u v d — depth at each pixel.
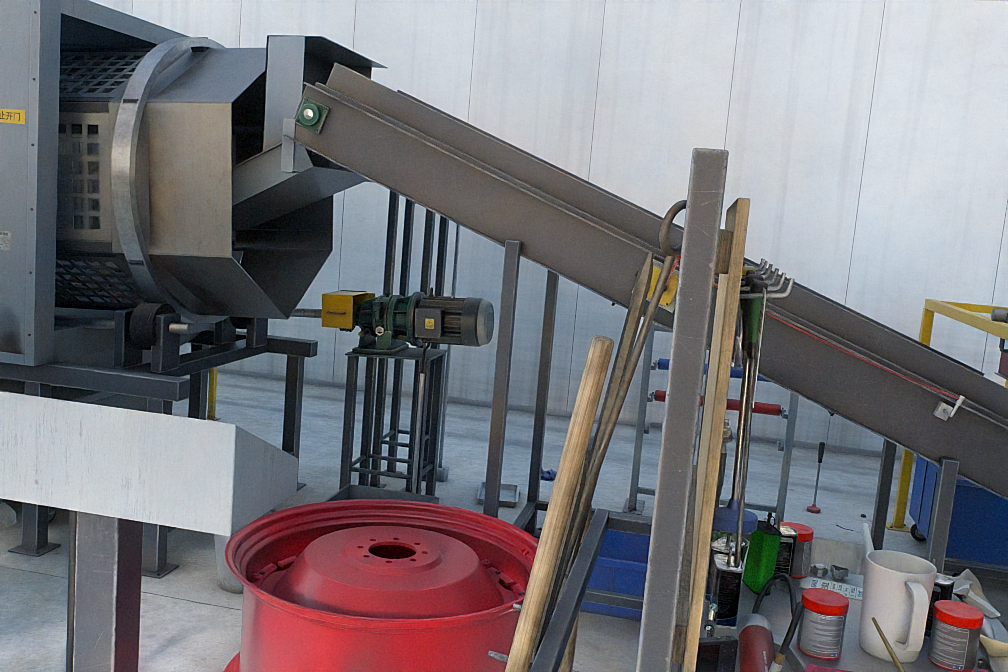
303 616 2.583
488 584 2.977
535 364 7.279
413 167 3.531
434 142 3.504
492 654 1.394
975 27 6.373
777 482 5.884
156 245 3.748
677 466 1.107
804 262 6.775
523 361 7.297
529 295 7.229
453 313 4.383
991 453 3.211
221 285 3.954
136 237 3.688
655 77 6.853
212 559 3.939
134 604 2.119
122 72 3.982
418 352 4.532
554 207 3.435
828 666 1.557
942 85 6.455
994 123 6.413
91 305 4.375
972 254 6.533
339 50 3.946
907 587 1.554
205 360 4.281
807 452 6.755
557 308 7.194
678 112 6.846
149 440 1.925
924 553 4.775
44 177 3.622
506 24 7.039
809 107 6.652
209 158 3.658
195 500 1.918
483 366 7.370
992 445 3.207
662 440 1.108
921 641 1.530
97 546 2.038
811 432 6.895
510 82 7.080
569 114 7.013
